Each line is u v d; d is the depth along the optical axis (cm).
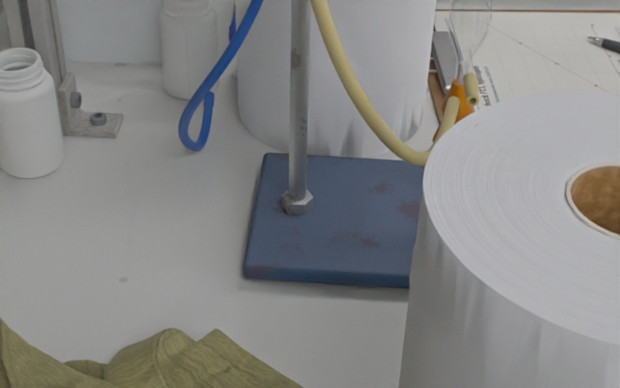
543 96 39.9
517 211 33.5
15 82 64.0
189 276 60.4
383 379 53.8
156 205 66.2
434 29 88.1
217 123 74.9
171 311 57.8
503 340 30.8
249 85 71.4
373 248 60.7
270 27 66.3
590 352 28.9
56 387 49.9
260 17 66.6
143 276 60.3
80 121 73.7
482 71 81.7
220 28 87.9
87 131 72.6
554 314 29.4
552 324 29.1
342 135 69.8
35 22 67.1
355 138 70.1
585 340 28.7
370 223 62.8
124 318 57.3
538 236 32.4
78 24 80.2
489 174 35.3
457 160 36.0
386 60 67.0
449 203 33.8
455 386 34.0
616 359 28.7
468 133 37.5
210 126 73.0
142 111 76.1
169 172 69.4
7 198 66.5
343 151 70.7
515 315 29.9
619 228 37.7
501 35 87.2
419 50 69.0
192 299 58.7
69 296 58.7
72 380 50.2
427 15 68.0
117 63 82.2
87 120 73.8
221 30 87.6
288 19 65.1
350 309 58.3
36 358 52.5
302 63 56.9
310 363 54.7
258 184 66.3
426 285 34.4
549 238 32.3
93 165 69.9
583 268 31.1
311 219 63.0
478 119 38.3
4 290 59.0
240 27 57.9
